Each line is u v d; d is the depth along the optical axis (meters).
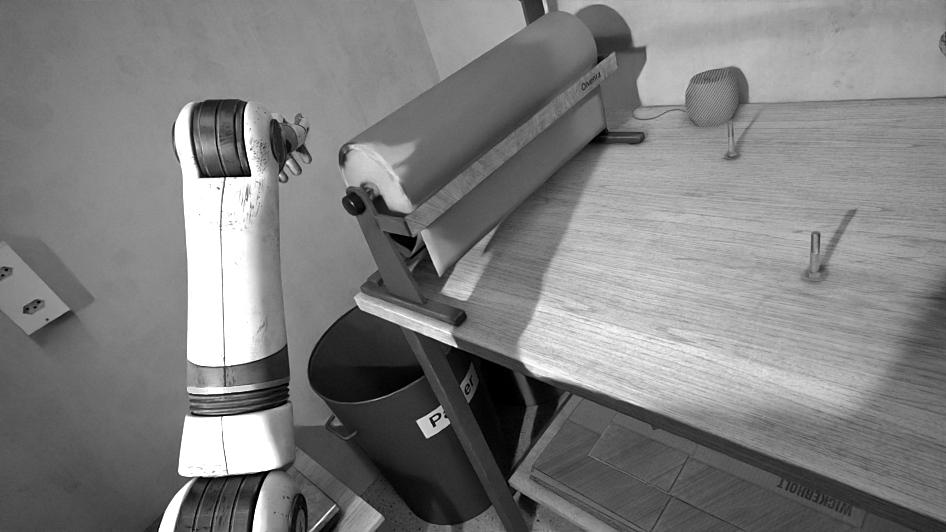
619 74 1.231
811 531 0.969
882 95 0.941
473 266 0.918
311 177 1.376
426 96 0.815
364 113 1.451
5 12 0.926
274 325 0.435
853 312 0.600
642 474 1.151
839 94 0.980
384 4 1.433
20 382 1.035
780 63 1.010
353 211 0.763
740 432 0.530
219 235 0.418
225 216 0.421
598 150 1.115
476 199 0.842
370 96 1.454
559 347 0.700
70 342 1.078
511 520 1.341
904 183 0.741
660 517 1.081
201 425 0.407
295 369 1.448
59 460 1.104
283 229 1.349
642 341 0.663
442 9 1.447
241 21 1.191
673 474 1.130
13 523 1.071
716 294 0.687
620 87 1.249
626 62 1.203
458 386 1.105
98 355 1.117
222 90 1.189
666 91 1.184
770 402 0.546
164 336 1.199
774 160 0.883
